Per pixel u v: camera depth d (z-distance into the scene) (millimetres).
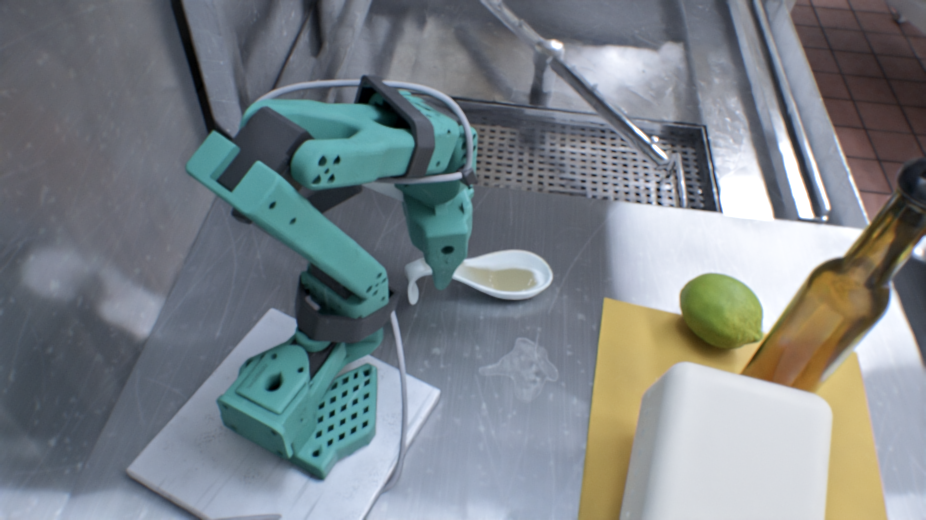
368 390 499
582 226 660
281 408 428
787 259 647
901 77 2425
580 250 639
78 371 498
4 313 415
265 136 334
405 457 499
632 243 649
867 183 2050
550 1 1156
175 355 542
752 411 390
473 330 574
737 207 857
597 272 623
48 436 468
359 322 452
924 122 2262
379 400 514
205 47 611
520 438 513
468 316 583
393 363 549
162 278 580
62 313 473
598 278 619
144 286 563
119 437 496
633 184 904
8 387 427
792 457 380
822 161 828
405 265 587
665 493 377
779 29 1007
